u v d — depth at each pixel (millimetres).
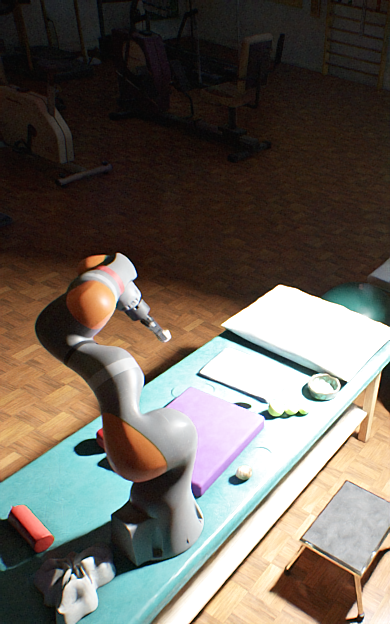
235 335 2839
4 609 1743
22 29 7289
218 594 2502
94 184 5491
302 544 2487
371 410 3122
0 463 2938
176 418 1741
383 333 2819
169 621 2190
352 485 2703
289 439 2335
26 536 1870
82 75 7837
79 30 7855
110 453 1676
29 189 5264
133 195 5405
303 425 2403
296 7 9227
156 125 6868
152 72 6492
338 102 8334
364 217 5542
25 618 1726
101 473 2128
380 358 2808
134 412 1701
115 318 3934
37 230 4730
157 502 1806
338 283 4564
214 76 8009
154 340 3790
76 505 2019
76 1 7700
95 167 5783
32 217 4883
